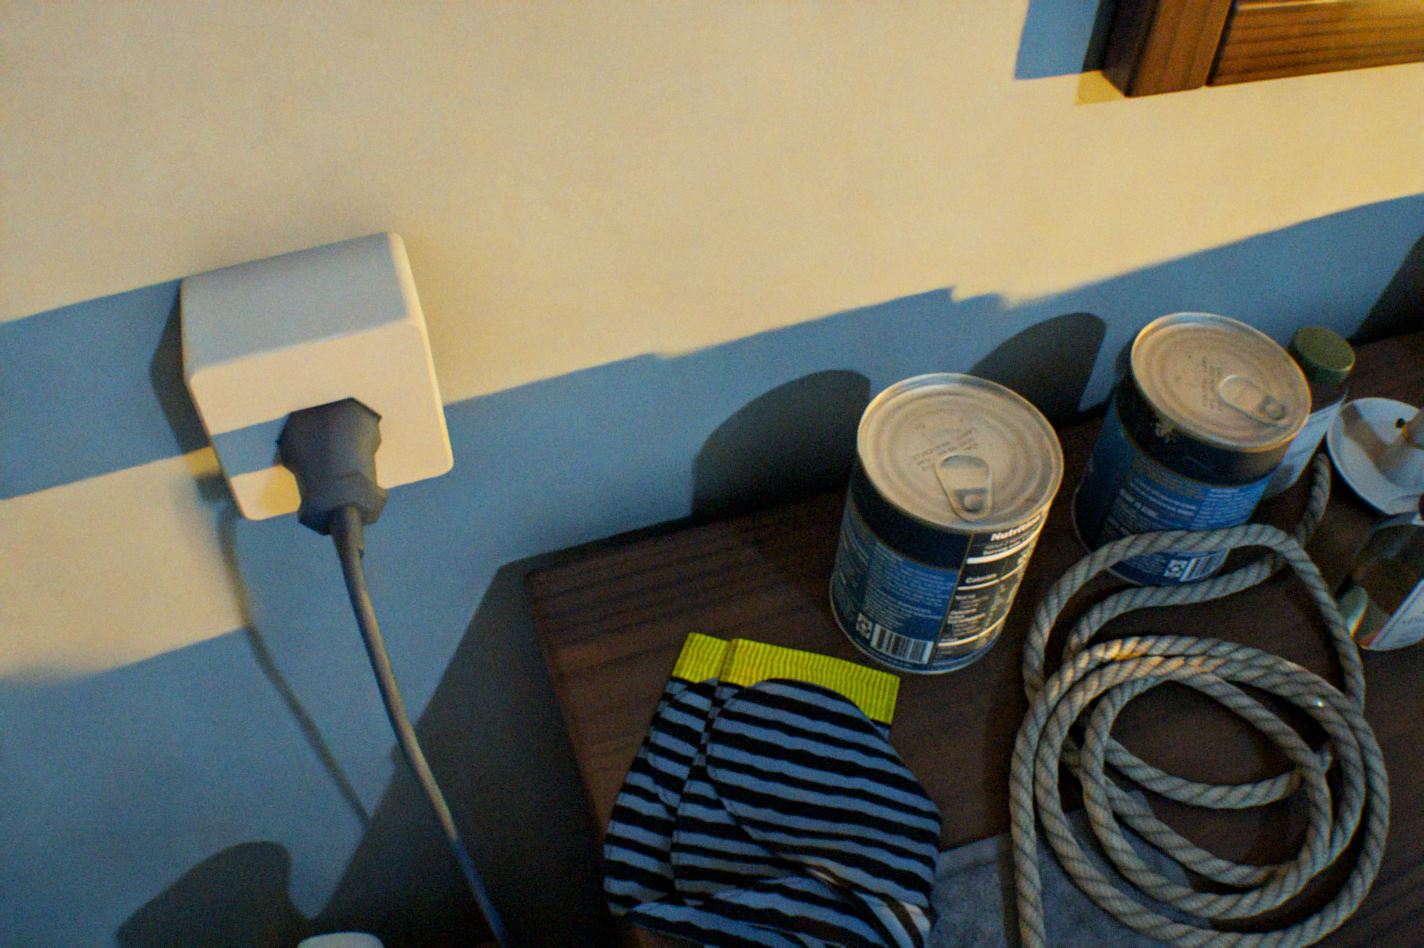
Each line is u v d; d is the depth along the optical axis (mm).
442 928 941
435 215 434
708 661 542
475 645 650
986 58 466
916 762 511
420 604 606
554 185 443
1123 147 532
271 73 369
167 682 582
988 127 495
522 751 758
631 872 473
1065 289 596
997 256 559
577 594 568
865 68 451
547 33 394
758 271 513
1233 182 578
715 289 513
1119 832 472
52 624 521
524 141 424
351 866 803
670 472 596
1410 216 659
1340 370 534
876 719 523
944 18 445
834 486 654
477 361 496
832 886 441
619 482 588
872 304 554
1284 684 522
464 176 426
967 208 528
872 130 475
